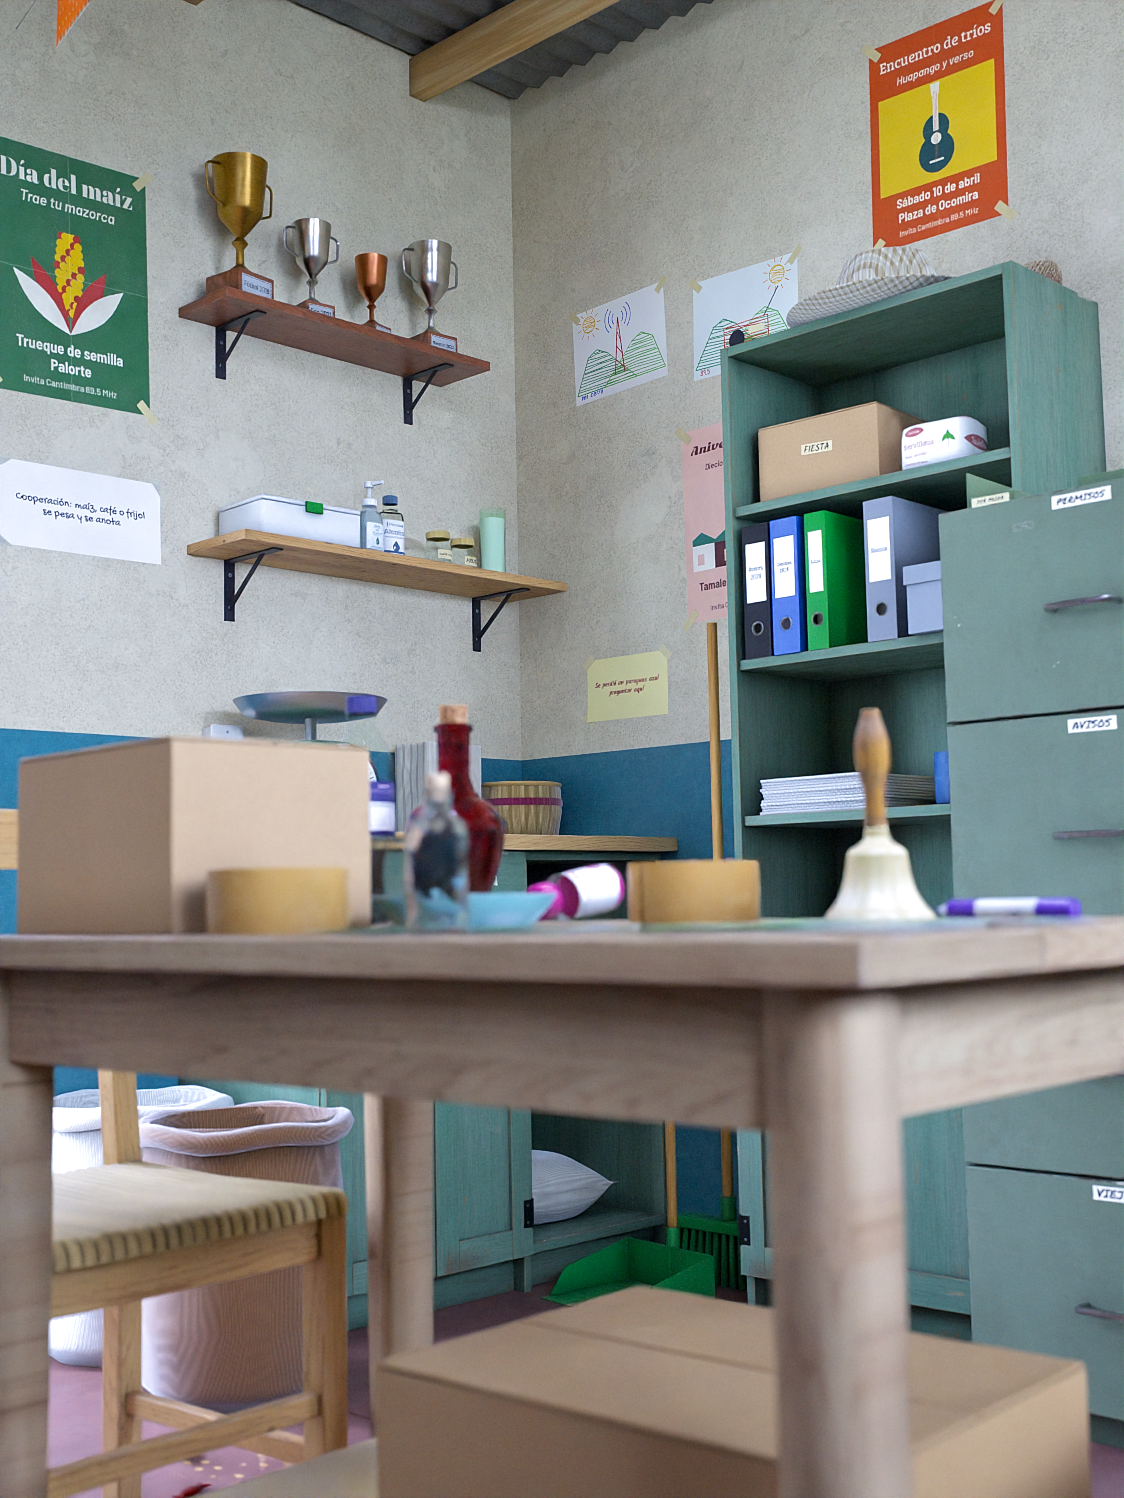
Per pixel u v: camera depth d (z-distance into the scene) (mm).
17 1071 1427
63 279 3233
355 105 3795
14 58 3197
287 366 3601
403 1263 1724
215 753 1338
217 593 3428
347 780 1425
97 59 3327
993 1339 2378
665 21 3803
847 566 3097
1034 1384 1132
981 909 1269
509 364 4079
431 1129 1765
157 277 3386
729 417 3218
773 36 3584
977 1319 2397
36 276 3193
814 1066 875
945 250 3258
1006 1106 2383
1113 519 2317
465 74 3817
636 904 1345
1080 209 3063
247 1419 1699
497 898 1282
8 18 3195
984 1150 2404
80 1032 1349
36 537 3150
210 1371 2483
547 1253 3365
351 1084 1127
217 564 3434
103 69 3335
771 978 855
